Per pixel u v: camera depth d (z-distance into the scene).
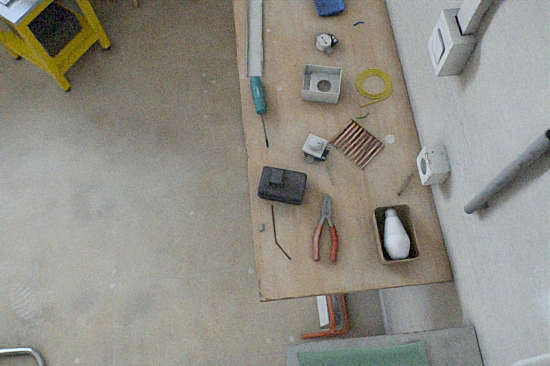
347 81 1.245
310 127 1.196
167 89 2.194
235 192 1.996
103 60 2.262
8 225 1.962
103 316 1.817
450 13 0.850
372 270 1.058
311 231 1.095
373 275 1.054
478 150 0.866
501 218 0.807
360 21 1.317
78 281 1.869
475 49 0.838
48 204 1.994
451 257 1.048
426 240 1.081
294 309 1.811
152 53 2.272
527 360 0.572
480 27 0.812
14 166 2.063
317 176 1.146
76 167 2.055
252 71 1.261
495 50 0.770
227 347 1.765
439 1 0.972
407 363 0.934
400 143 1.174
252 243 1.911
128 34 2.317
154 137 2.101
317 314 1.802
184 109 2.152
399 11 1.232
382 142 1.176
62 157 2.074
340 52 1.280
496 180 0.759
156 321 1.806
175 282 1.860
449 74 0.910
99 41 2.229
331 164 1.157
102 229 1.947
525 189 0.724
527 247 0.735
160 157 2.064
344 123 1.198
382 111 1.209
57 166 2.059
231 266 1.878
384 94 1.224
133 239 1.928
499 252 0.826
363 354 0.941
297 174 1.101
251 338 1.775
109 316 1.816
